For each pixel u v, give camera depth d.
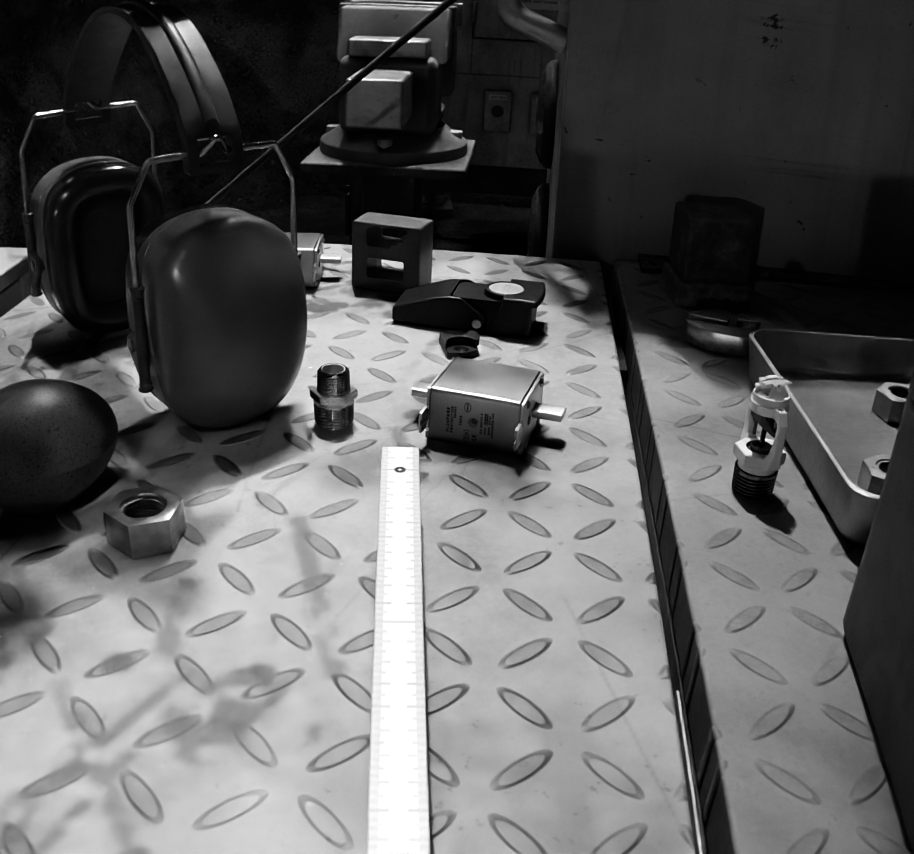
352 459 0.479
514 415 0.478
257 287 0.459
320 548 0.409
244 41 4.406
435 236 3.811
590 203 0.778
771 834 0.279
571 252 0.798
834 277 0.781
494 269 0.754
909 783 0.276
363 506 0.441
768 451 0.450
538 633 0.366
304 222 3.925
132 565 0.390
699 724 0.344
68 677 0.327
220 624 0.361
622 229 0.785
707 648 0.360
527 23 0.752
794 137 0.738
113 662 0.336
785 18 0.696
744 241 0.675
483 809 0.287
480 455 0.488
